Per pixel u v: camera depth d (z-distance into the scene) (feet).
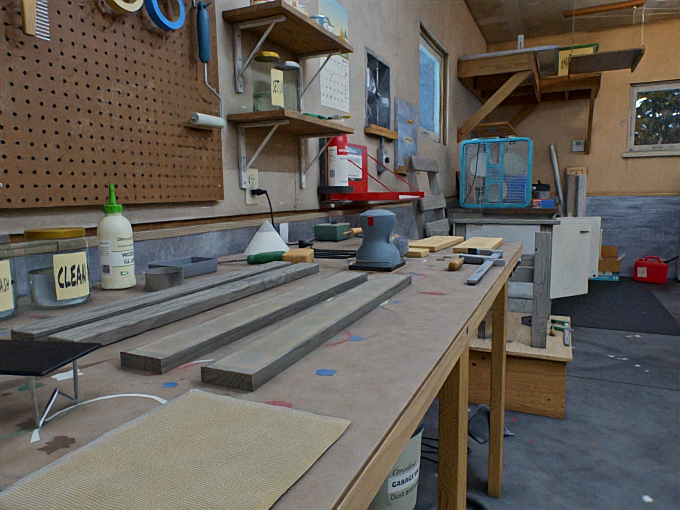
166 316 2.166
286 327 1.914
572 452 6.195
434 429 6.845
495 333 5.084
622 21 16.889
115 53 3.392
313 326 1.922
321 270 3.596
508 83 13.860
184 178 4.059
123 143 3.484
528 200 12.589
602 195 18.127
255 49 4.634
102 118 3.318
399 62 9.349
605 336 10.961
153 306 2.255
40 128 2.929
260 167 5.206
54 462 1.053
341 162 6.301
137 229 3.781
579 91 18.012
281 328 1.902
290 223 5.639
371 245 3.521
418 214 8.001
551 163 18.826
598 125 17.995
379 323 2.144
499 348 5.086
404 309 2.387
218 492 0.939
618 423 6.933
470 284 2.983
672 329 11.388
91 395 1.425
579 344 10.433
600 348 10.154
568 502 5.215
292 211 5.945
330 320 2.007
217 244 4.453
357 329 2.057
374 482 1.118
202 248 4.269
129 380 1.535
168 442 1.129
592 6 15.438
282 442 1.119
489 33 17.969
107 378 1.554
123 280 2.998
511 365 7.299
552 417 7.146
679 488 5.425
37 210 3.011
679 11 16.005
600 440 6.477
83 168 3.201
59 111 3.034
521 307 12.807
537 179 19.110
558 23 16.991
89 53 3.208
